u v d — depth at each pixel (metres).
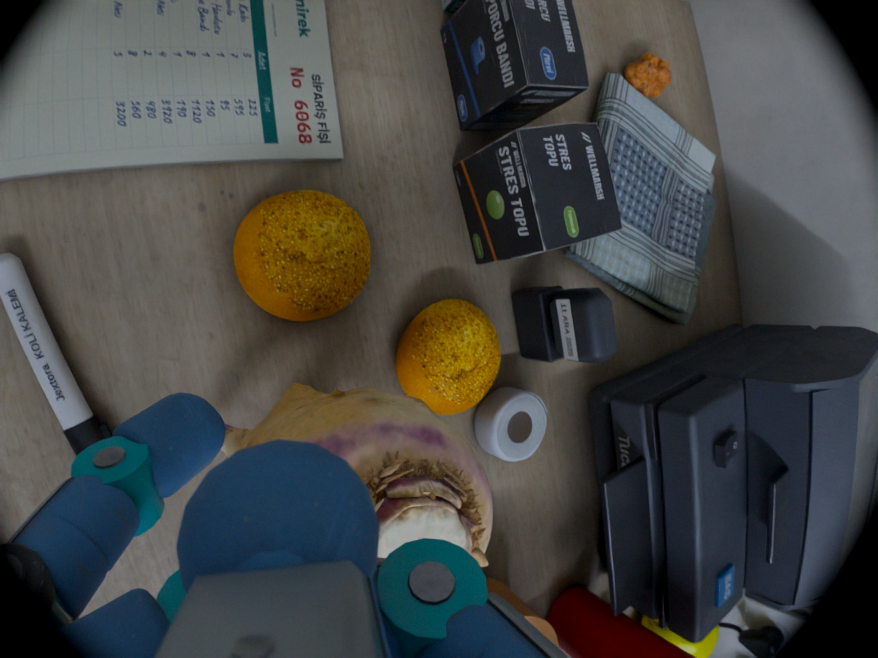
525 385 0.329
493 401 0.299
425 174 0.290
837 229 0.381
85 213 0.201
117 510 0.063
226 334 0.233
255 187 0.240
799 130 0.393
